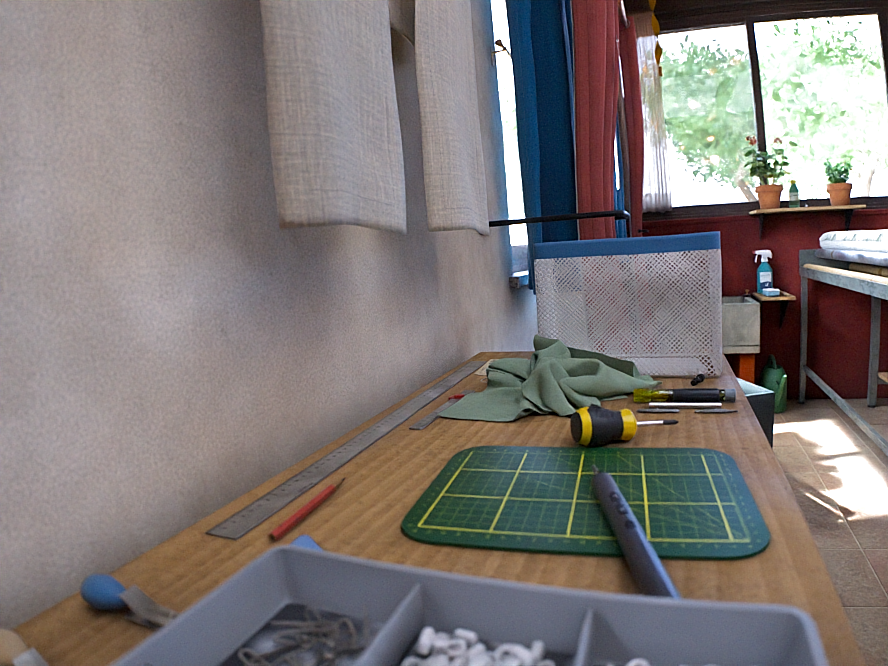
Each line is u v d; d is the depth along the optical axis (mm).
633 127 2638
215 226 456
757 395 1588
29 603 287
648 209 3023
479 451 492
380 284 728
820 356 2840
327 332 612
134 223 378
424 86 639
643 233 3117
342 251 643
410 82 825
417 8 617
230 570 319
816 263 2706
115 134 360
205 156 444
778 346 2924
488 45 1221
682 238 668
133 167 376
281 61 383
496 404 647
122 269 369
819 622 219
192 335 431
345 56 466
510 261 1333
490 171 1201
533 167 1141
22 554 287
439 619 246
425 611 249
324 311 607
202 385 439
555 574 294
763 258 2809
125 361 370
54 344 319
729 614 197
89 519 335
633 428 478
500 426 567
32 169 303
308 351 578
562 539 326
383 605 258
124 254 371
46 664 210
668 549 300
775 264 2865
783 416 2675
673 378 696
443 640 220
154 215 395
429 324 874
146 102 384
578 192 1069
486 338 1143
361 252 684
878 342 2559
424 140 645
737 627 196
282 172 390
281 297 538
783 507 333
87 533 332
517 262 1543
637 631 211
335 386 624
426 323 863
